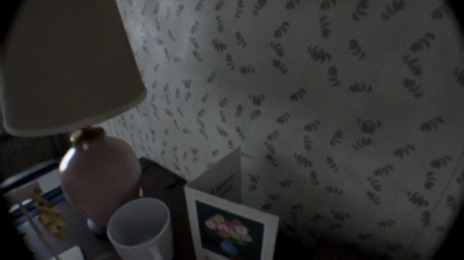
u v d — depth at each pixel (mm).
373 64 200
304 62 241
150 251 255
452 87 164
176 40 349
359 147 237
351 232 281
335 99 235
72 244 326
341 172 260
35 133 198
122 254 255
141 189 443
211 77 332
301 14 224
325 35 217
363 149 235
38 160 1157
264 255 240
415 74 181
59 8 185
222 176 308
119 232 298
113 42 239
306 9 219
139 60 433
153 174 502
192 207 258
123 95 253
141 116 511
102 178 289
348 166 252
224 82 320
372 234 262
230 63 301
